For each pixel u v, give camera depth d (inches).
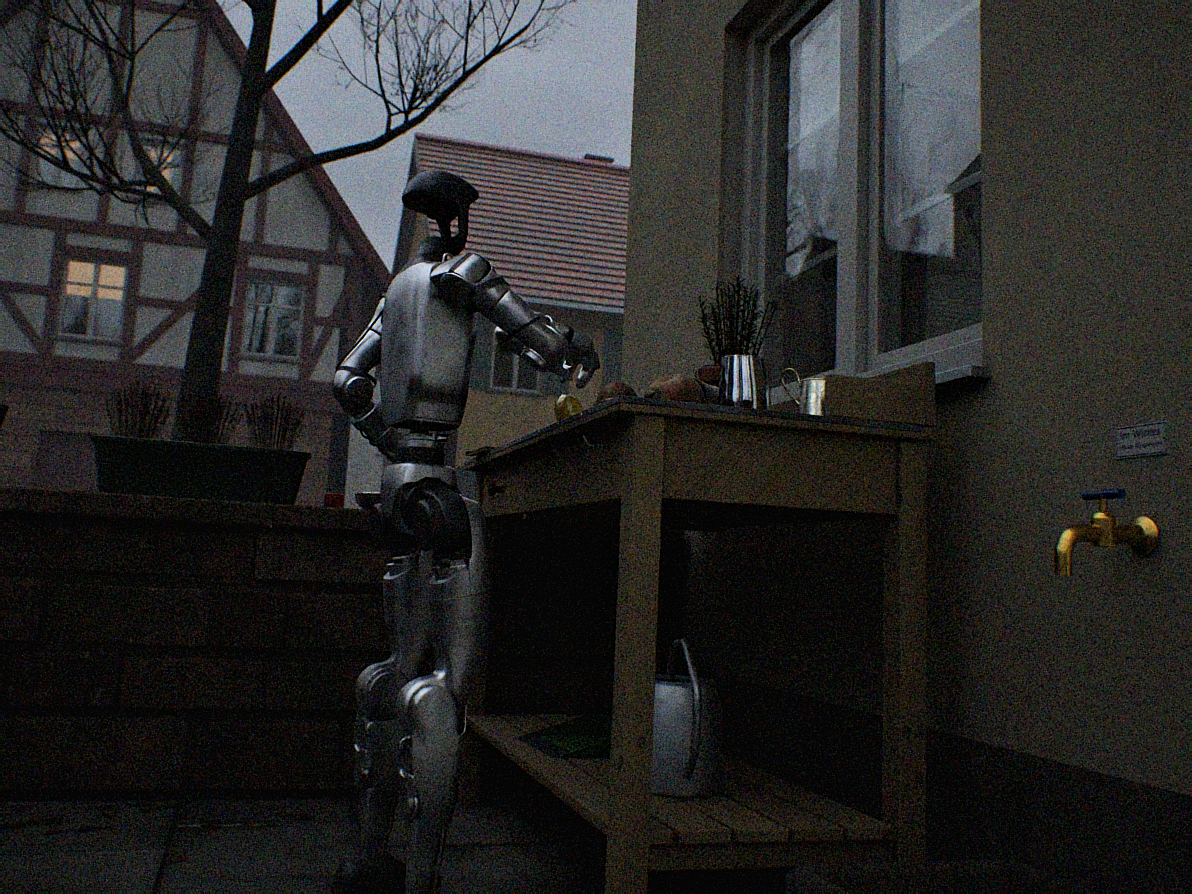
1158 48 58.43
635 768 60.45
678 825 62.05
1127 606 57.09
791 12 110.88
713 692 72.22
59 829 85.57
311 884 75.17
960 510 71.33
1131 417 57.97
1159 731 54.41
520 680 109.59
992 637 67.17
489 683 108.57
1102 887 57.05
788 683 91.61
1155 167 57.90
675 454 63.99
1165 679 54.34
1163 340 56.35
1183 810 52.63
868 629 80.59
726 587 105.17
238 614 102.38
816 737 86.42
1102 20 62.70
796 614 91.33
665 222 131.05
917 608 66.84
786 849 63.03
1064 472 62.43
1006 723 65.26
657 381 67.76
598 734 93.57
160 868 77.36
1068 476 62.09
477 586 69.10
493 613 109.55
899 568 66.94
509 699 108.93
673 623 115.12
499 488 97.04
